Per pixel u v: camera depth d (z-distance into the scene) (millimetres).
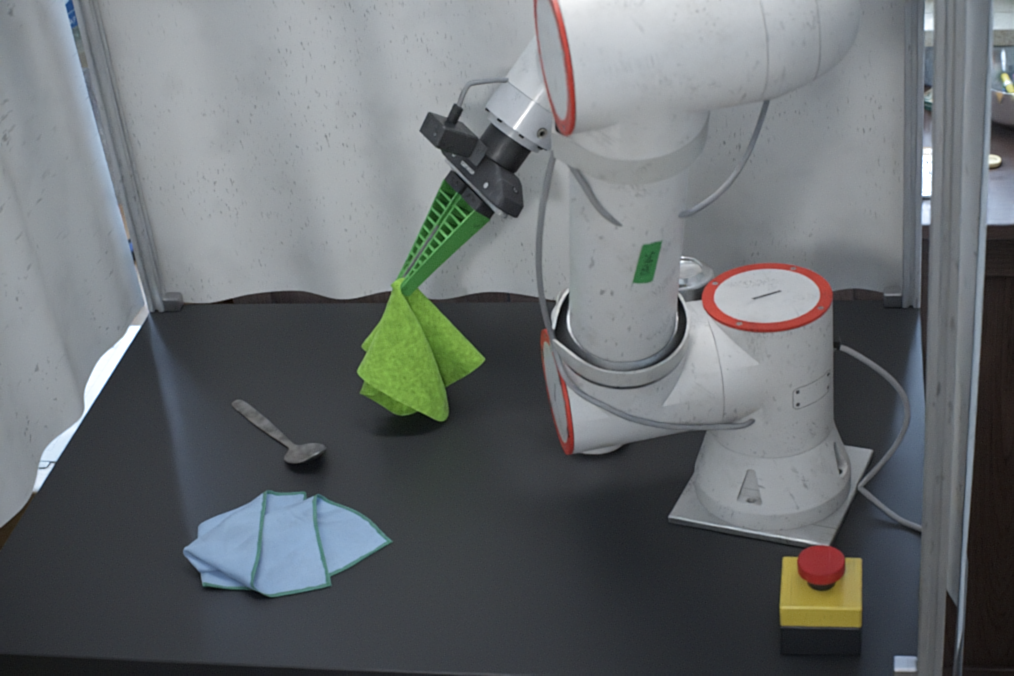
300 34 1909
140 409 1923
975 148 1243
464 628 1559
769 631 1512
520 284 2041
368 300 2276
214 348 2017
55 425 1886
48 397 1867
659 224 1343
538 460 1764
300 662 1542
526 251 2009
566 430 1550
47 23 1874
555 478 1735
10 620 1632
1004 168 2141
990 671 2415
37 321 1828
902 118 1842
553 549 1641
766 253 1951
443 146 1694
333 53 1923
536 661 1512
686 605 1553
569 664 1504
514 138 1717
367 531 1692
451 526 1687
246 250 2088
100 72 1935
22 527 1757
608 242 1357
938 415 1291
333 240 2041
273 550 1661
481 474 1754
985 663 2418
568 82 1185
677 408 1540
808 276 1586
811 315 1529
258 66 1941
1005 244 2052
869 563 1574
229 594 1633
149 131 1998
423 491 1740
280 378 1947
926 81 2381
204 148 2013
